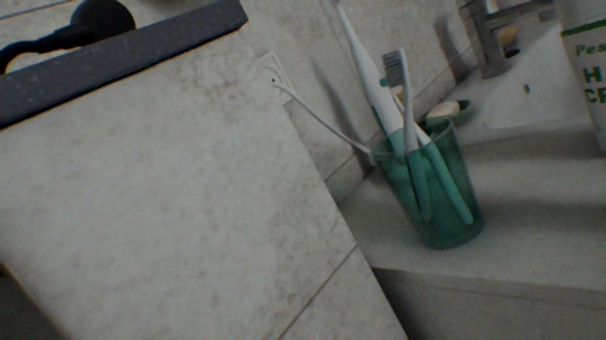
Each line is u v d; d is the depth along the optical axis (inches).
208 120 10.11
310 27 21.34
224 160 10.26
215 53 10.49
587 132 15.39
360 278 13.00
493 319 11.83
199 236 9.56
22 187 7.43
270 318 10.58
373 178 22.01
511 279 10.65
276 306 10.75
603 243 10.23
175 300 9.00
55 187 7.77
